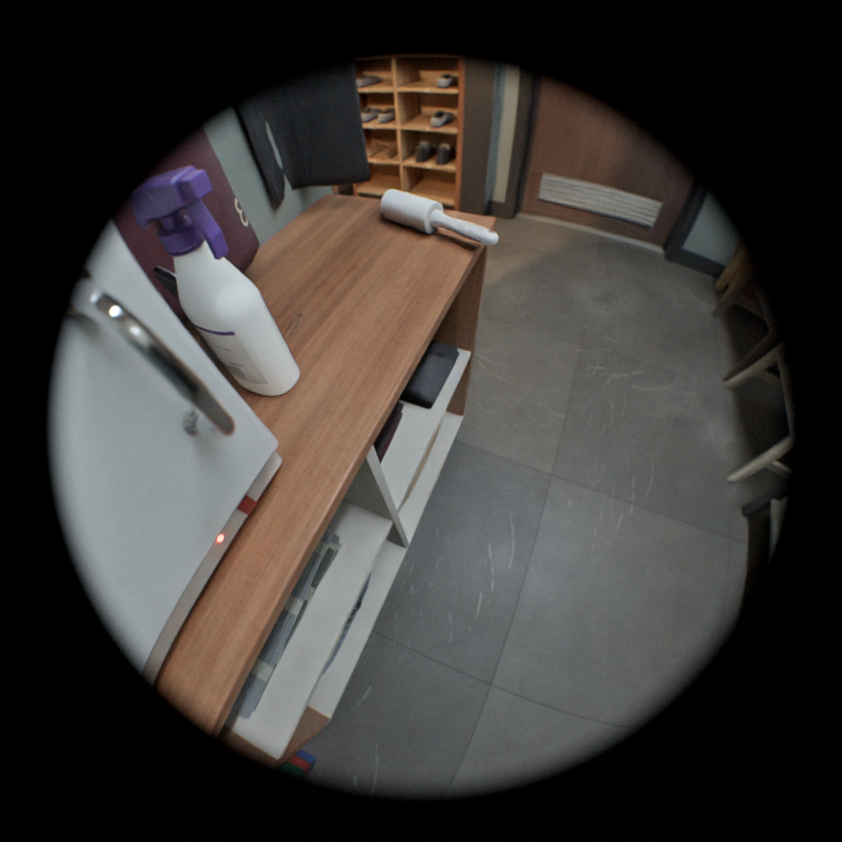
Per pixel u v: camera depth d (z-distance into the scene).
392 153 1.899
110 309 0.095
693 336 1.403
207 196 0.345
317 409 0.367
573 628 0.857
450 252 0.513
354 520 0.641
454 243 0.526
